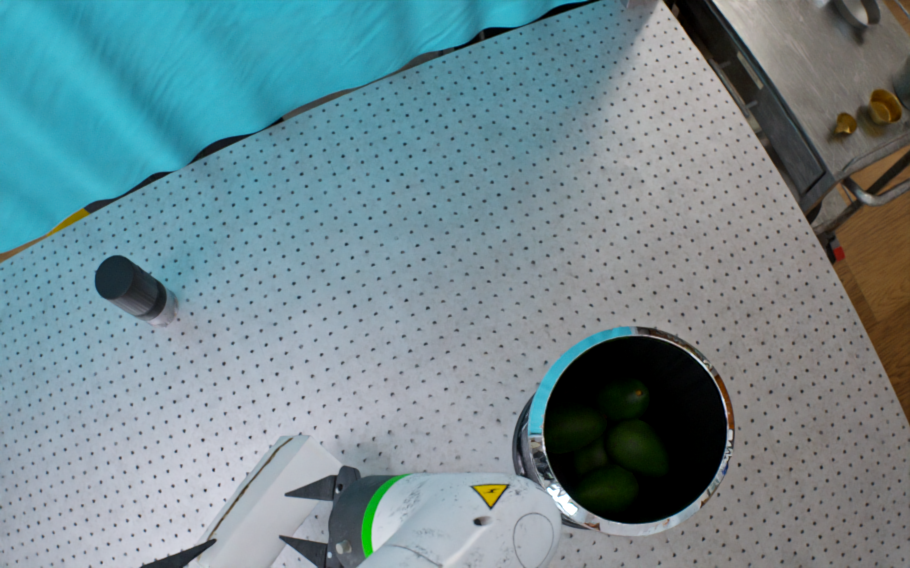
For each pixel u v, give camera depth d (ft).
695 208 3.667
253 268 3.680
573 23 4.056
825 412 3.327
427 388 3.452
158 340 3.586
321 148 3.872
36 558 3.240
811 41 3.991
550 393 2.427
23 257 3.780
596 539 3.191
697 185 3.706
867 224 6.479
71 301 3.678
